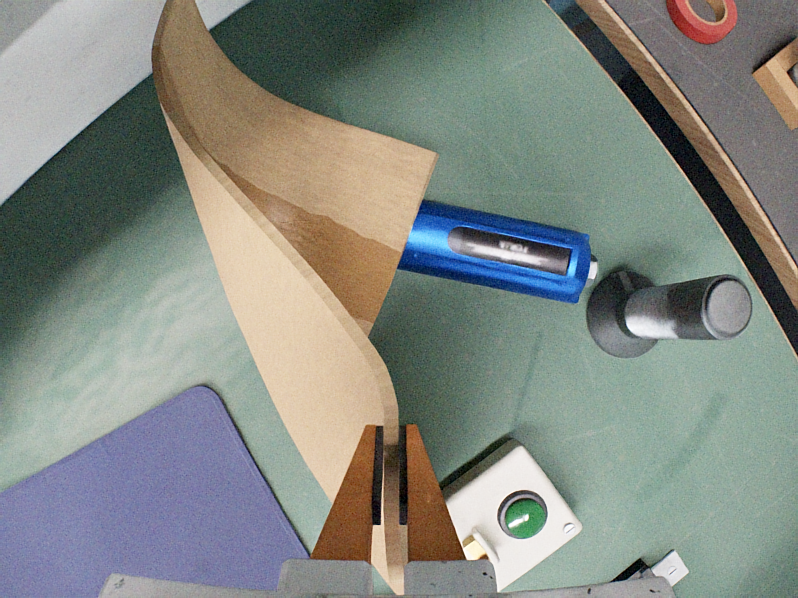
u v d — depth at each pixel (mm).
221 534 365
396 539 150
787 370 371
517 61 382
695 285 258
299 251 340
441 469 370
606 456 370
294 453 370
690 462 369
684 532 367
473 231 332
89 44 260
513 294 375
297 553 364
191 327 374
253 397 372
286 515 369
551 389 372
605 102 380
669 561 363
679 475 369
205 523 365
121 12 256
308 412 262
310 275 187
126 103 382
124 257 377
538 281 336
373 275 340
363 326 355
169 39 255
